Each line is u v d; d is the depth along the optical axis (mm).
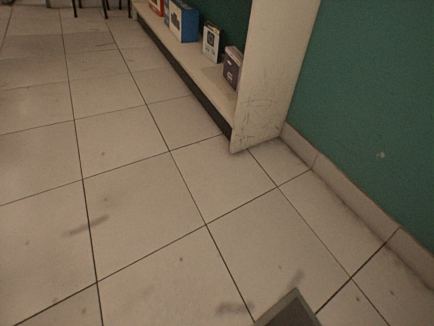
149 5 1705
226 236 633
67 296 490
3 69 1074
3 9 1610
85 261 542
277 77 788
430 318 554
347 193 760
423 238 602
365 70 643
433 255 591
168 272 549
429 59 521
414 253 620
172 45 1245
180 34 1266
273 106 860
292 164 874
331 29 705
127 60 1308
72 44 1360
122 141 841
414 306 568
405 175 609
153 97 1074
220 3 1190
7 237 557
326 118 782
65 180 692
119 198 673
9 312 458
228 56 990
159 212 658
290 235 661
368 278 602
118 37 1527
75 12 1670
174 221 644
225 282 550
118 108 979
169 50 1231
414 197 601
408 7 535
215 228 646
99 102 991
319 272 597
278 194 762
